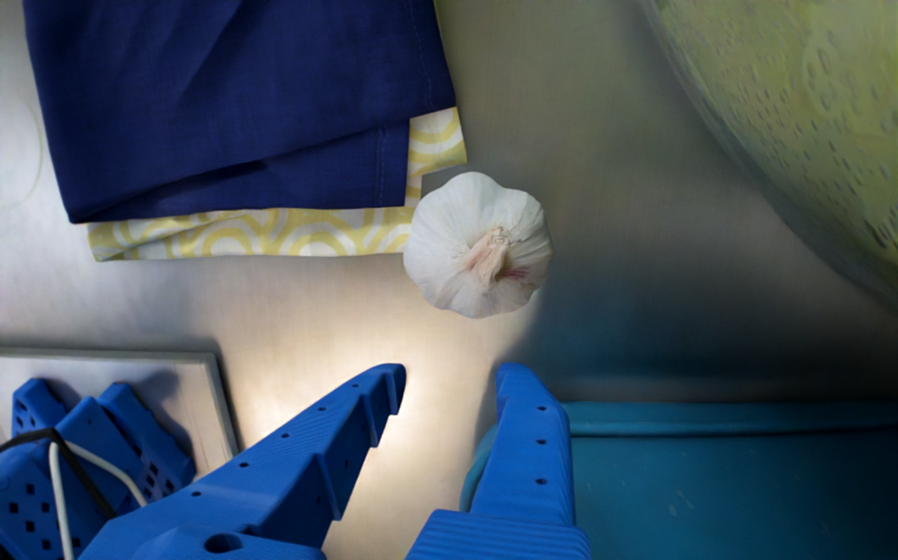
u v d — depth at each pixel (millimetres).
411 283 211
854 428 198
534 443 85
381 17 166
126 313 219
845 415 211
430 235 167
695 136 187
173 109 177
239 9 164
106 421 188
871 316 213
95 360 215
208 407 221
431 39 172
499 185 178
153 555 51
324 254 200
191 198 185
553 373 225
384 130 182
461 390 229
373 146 184
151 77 172
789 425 198
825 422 198
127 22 164
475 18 174
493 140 190
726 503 159
